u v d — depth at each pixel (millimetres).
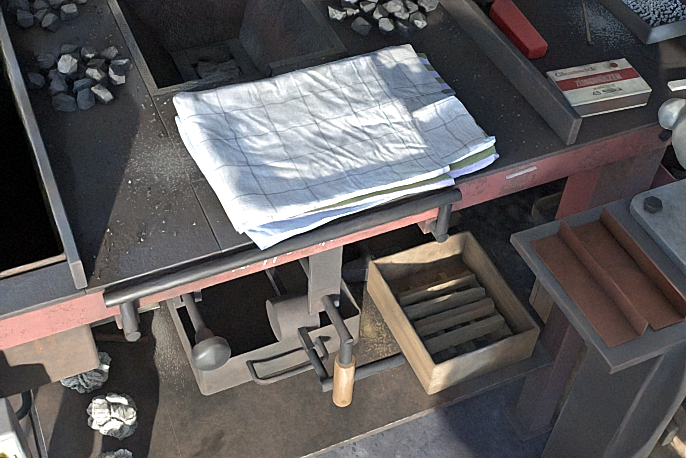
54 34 1155
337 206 939
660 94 1118
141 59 1127
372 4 1205
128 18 1209
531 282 1924
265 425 1389
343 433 1385
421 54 1139
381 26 1173
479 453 1641
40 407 1396
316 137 1004
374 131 1012
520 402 1655
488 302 1516
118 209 949
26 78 1064
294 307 1255
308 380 1448
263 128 1006
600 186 1228
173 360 1464
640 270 938
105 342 1484
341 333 1053
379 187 943
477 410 1703
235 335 1500
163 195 965
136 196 963
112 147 1014
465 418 1690
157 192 968
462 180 1001
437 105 1042
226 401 1416
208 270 899
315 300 1089
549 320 1466
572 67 1108
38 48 1134
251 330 1508
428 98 1073
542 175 1066
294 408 1412
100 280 882
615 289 897
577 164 1081
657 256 956
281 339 1261
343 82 1069
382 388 1443
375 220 956
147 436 1369
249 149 980
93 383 1390
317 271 1048
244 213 901
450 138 1015
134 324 911
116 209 949
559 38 1192
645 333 886
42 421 1379
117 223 935
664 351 880
